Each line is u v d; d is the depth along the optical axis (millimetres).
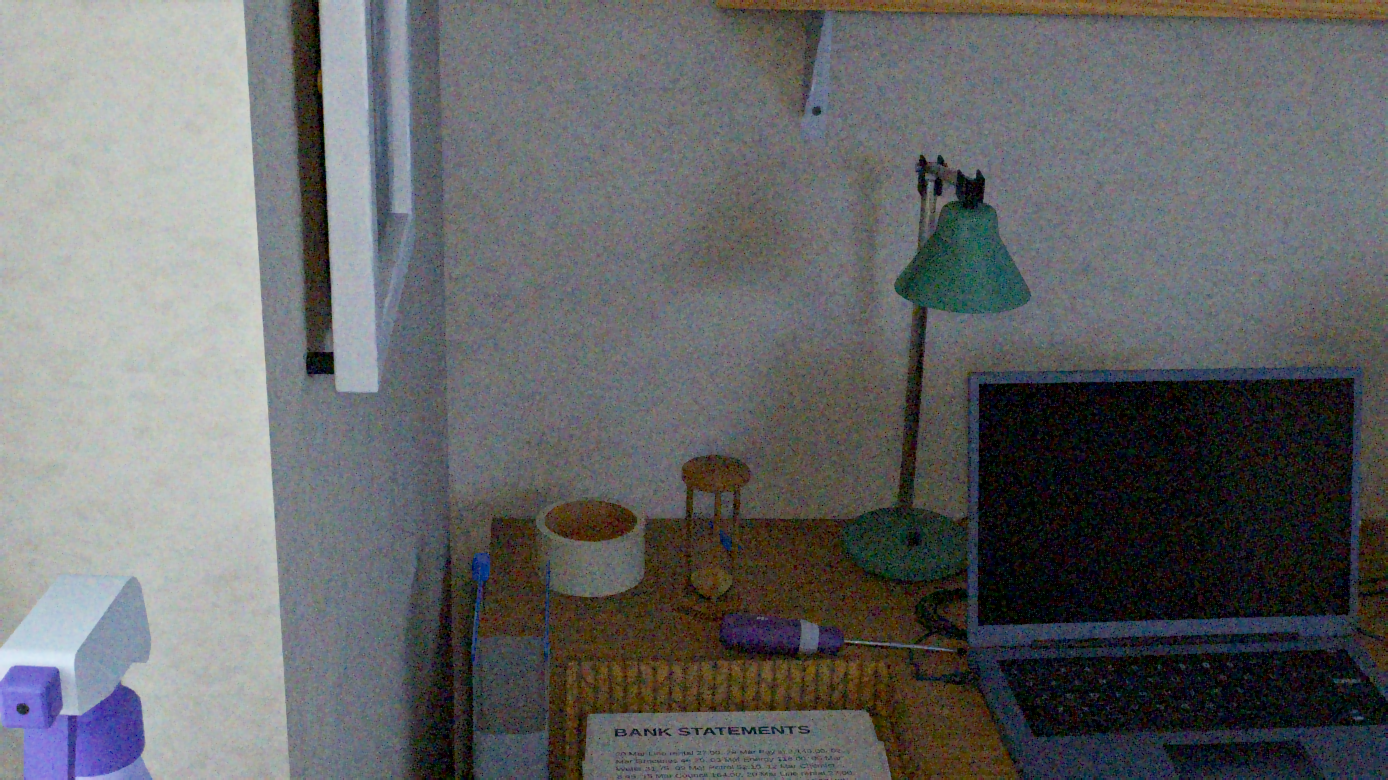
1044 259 1720
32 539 726
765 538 1746
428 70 1495
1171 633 1559
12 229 680
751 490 1791
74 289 690
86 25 655
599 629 1587
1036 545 1540
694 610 1605
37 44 656
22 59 658
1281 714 1465
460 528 1789
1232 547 1559
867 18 1629
